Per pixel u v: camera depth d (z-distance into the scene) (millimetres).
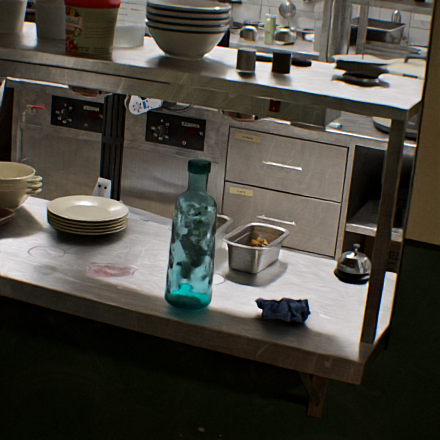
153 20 1984
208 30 1973
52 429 2361
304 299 1983
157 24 1977
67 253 2216
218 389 2160
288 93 1814
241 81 1842
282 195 4055
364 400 2039
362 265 2198
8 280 2058
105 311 1988
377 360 2007
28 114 4406
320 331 1932
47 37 2156
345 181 3942
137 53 2047
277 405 2117
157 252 2272
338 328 1952
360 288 2166
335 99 1784
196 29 1962
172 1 2094
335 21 4367
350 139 3854
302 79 1916
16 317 2313
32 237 2294
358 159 3990
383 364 2004
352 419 2061
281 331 1918
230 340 1900
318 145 3945
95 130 4298
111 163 3871
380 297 1870
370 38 5835
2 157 5204
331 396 2065
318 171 3973
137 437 2273
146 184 4279
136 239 2343
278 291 2111
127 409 2263
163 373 2202
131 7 4723
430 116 1843
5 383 2378
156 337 2184
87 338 2253
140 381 2230
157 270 2167
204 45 2000
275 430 2135
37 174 4496
